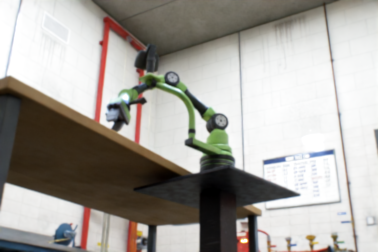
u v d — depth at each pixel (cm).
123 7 573.8
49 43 482.1
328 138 496.6
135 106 602.1
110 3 567.0
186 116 611.8
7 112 105.1
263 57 580.8
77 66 514.6
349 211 457.4
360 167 467.5
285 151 517.7
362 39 518.2
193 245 535.7
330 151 488.9
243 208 213.4
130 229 528.3
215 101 595.5
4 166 101.5
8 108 105.5
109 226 472.5
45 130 128.1
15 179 175.3
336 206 465.9
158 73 668.8
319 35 549.5
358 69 507.5
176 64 656.4
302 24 568.0
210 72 617.7
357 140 479.2
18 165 158.7
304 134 513.2
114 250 509.2
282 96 545.8
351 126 488.1
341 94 507.3
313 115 515.8
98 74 545.3
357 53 515.1
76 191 190.4
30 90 109.9
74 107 497.0
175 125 616.2
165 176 167.5
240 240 460.4
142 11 580.5
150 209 219.5
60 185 182.1
